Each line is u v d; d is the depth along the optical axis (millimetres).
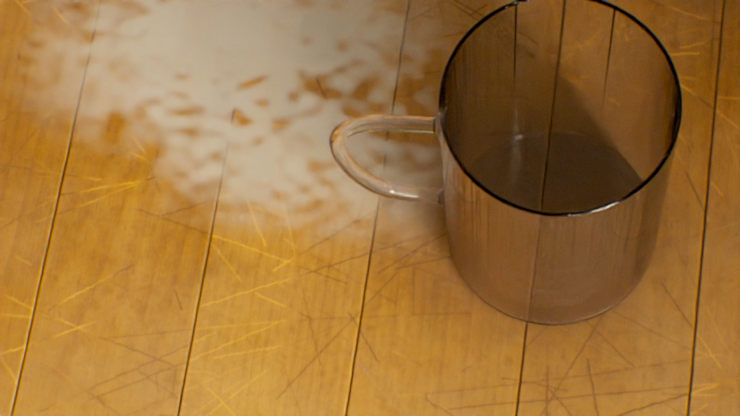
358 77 773
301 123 766
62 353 738
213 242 751
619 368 723
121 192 761
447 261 742
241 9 786
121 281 748
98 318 743
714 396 717
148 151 767
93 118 774
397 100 768
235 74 776
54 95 778
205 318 740
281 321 738
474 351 729
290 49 779
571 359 725
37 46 787
